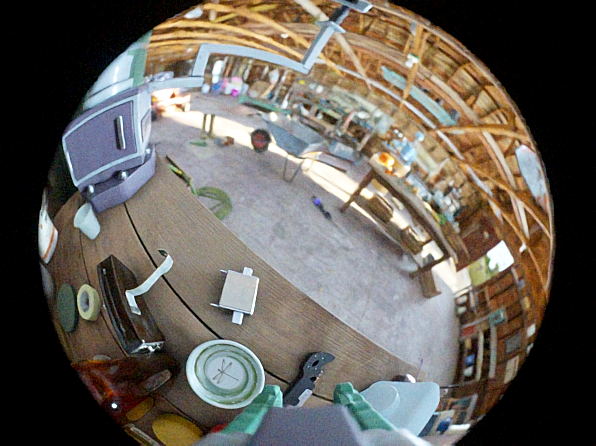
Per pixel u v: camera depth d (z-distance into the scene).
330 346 0.211
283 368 0.169
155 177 0.238
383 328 1.279
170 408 0.066
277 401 0.086
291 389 0.145
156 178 0.238
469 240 3.297
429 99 1.302
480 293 1.986
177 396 0.086
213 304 0.167
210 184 1.399
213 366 0.132
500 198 1.862
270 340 0.187
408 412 0.073
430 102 1.381
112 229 0.145
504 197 1.638
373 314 1.330
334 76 3.485
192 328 0.153
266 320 0.201
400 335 1.303
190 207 0.243
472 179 2.834
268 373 0.160
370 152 4.907
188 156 1.492
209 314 0.173
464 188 3.351
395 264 1.927
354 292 1.388
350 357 0.209
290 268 1.267
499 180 0.924
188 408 0.081
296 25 0.713
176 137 1.613
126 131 0.104
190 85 0.156
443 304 2.064
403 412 0.079
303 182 2.048
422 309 1.691
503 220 1.767
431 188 4.230
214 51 0.110
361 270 1.582
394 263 1.928
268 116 1.554
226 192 1.427
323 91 4.048
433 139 3.178
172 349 0.124
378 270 1.701
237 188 1.513
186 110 2.155
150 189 0.220
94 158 0.074
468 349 1.301
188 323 0.154
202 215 0.246
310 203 1.843
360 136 4.713
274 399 0.085
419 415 0.058
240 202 1.429
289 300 0.231
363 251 1.766
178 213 0.227
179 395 0.088
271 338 0.189
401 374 0.201
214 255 0.221
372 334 1.199
